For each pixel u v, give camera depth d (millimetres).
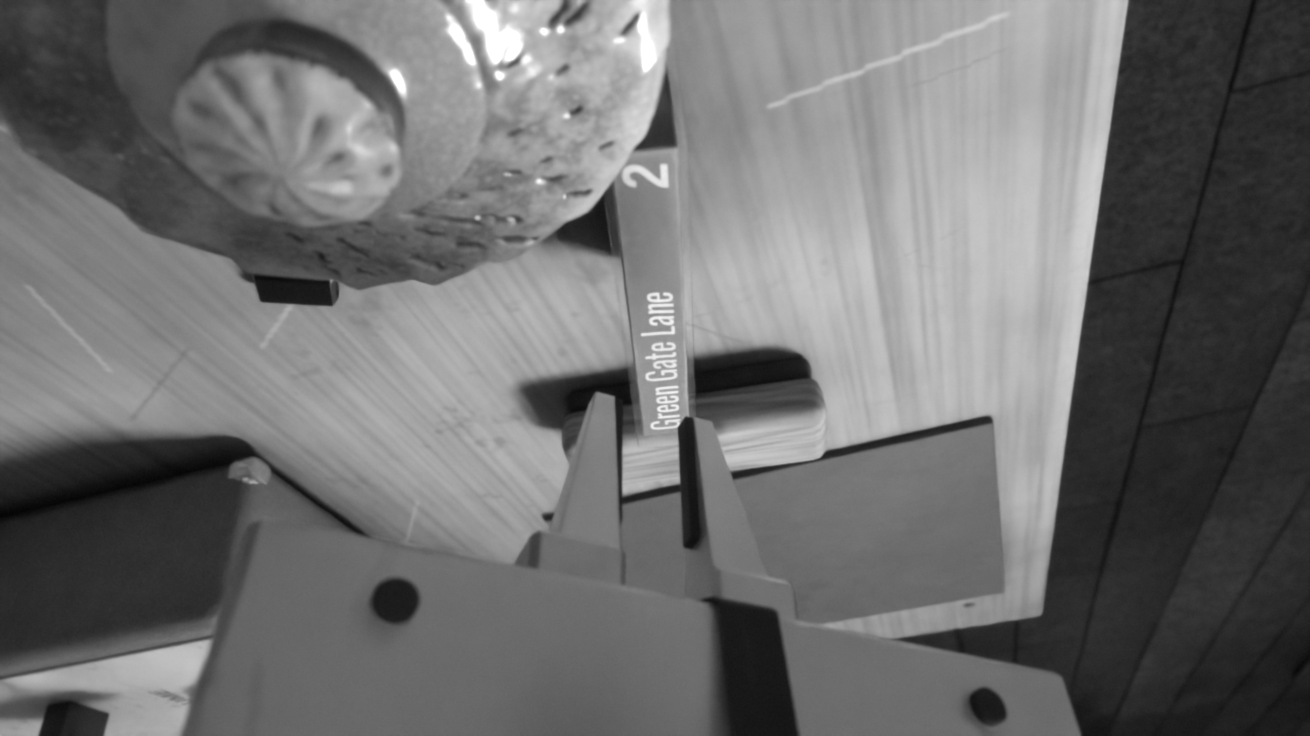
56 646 346
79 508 380
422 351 333
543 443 391
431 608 123
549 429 382
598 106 133
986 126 263
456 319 320
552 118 133
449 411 366
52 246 279
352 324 318
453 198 142
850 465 415
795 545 483
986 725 146
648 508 438
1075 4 233
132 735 428
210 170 116
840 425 394
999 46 241
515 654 123
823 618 575
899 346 349
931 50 241
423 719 113
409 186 134
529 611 128
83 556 364
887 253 305
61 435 363
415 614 121
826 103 253
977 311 334
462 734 114
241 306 307
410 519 440
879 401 380
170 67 115
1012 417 397
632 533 459
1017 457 426
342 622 117
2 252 280
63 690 371
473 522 447
